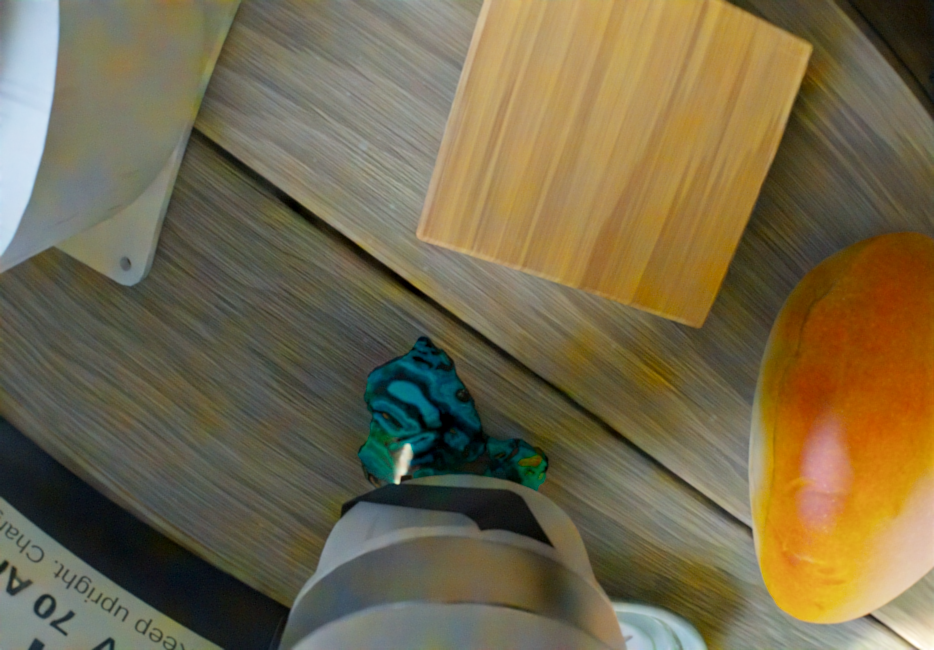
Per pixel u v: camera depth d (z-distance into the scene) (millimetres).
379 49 166
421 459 212
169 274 197
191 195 186
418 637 90
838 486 157
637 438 212
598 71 144
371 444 211
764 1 154
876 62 157
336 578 113
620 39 141
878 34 898
